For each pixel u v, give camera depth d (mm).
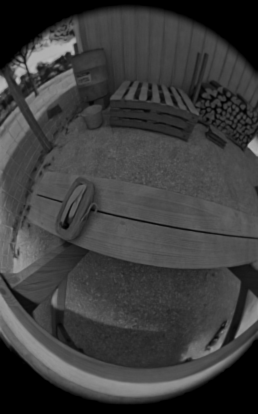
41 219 422
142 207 429
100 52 639
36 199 461
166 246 377
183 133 1089
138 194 448
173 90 1098
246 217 384
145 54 830
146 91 1009
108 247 383
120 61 1005
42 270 237
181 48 536
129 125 1214
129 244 385
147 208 427
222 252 345
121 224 410
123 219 416
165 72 1059
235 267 443
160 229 399
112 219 417
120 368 54
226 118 1005
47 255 296
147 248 378
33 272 196
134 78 1301
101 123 1289
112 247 382
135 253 373
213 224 391
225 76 542
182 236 385
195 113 838
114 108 1017
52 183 487
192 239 378
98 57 690
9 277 125
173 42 485
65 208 355
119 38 574
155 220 411
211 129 1093
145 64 1010
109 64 1061
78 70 770
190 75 929
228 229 376
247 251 319
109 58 947
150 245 381
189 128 1017
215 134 1084
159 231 396
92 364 51
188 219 406
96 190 460
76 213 369
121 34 498
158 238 388
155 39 524
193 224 398
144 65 1031
